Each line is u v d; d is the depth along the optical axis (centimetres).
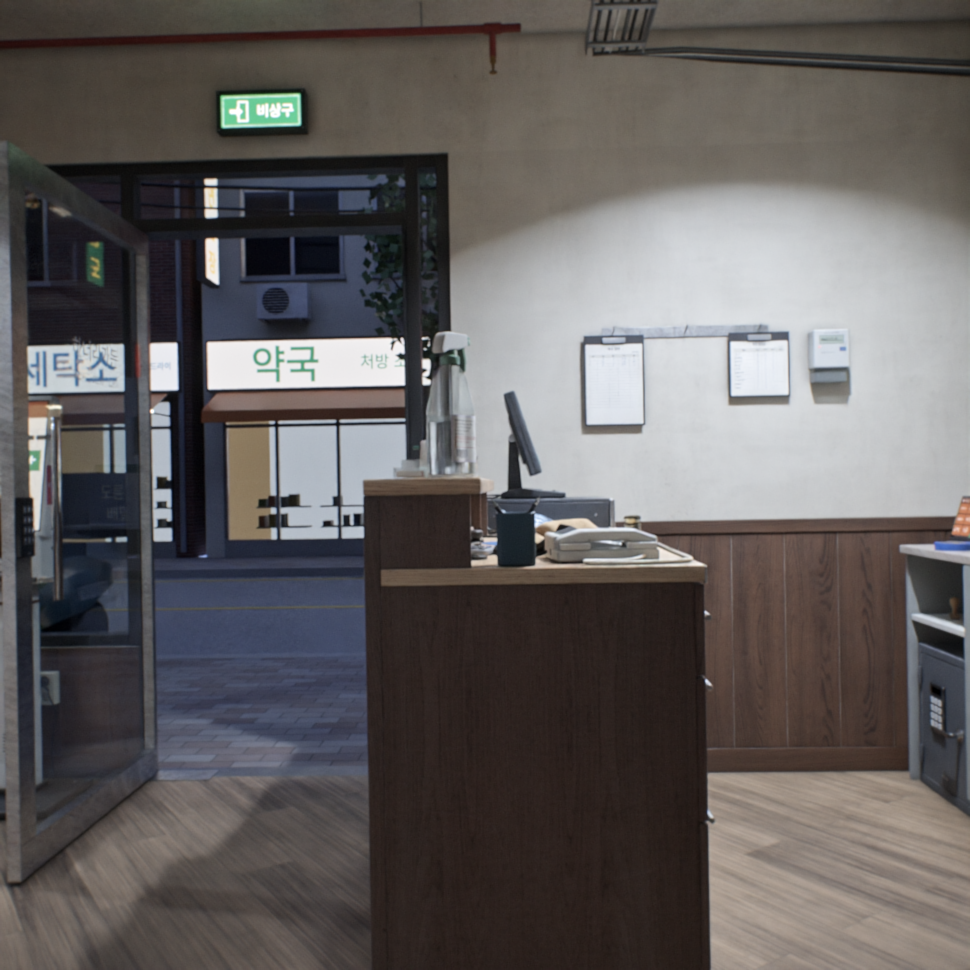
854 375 347.2
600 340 347.8
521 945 163.2
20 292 263.6
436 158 353.8
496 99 351.1
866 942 219.0
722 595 349.0
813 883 251.5
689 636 162.3
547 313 350.6
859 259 347.1
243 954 218.5
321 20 338.0
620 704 162.6
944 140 346.1
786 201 347.9
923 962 209.5
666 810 162.4
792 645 348.2
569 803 162.9
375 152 352.5
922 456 346.5
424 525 163.6
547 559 179.0
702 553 349.2
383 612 163.9
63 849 284.9
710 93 348.6
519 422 284.9
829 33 347.3
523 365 350.9
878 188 346.8
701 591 162.4
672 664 162.4
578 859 162.9
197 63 354.4
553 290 350.5
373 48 352.4
